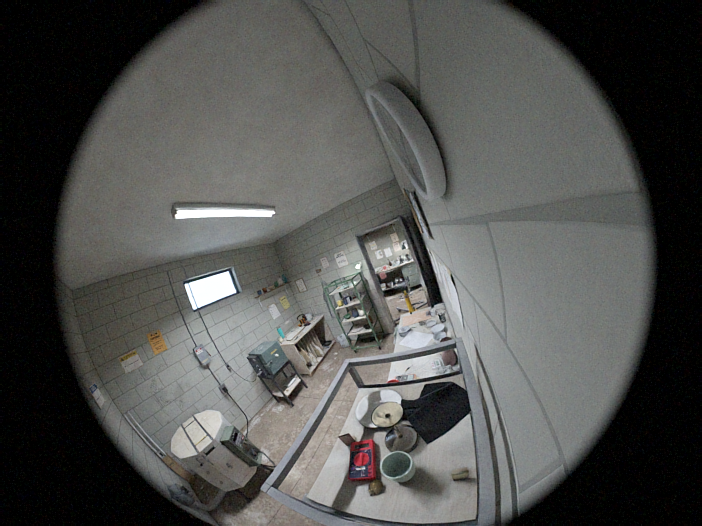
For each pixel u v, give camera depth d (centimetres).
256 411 189.5
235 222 178.9
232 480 44.9
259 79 41.7
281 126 79.8
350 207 307.6
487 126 8.6
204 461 41.8
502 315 19.7
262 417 177.6
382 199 287.1
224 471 47.2
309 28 24.7
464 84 7.4
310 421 35.9
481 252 23.4
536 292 10.0
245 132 69.8
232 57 24.2
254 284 298.9
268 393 227.2
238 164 92.9
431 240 105.7
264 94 51.5
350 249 323.3
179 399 101.3
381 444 32.8
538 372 9.1
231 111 50.8
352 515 11.3
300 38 28.5
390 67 17.1
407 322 181.2
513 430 12.1
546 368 7.8
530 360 11.1
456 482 13.2
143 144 28.6
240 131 66.9
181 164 59.1
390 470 22.4
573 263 5.0
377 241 586.2
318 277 357.4
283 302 351.4
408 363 117.3
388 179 264.6
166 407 79.1
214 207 117.6
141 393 59.0
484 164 12.3
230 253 267.9
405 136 20.9
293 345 264.0
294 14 16.1
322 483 21.7
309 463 97.4
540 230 7.9
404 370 111.4
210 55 17.7
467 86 7.3
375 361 58.5
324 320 370.4
